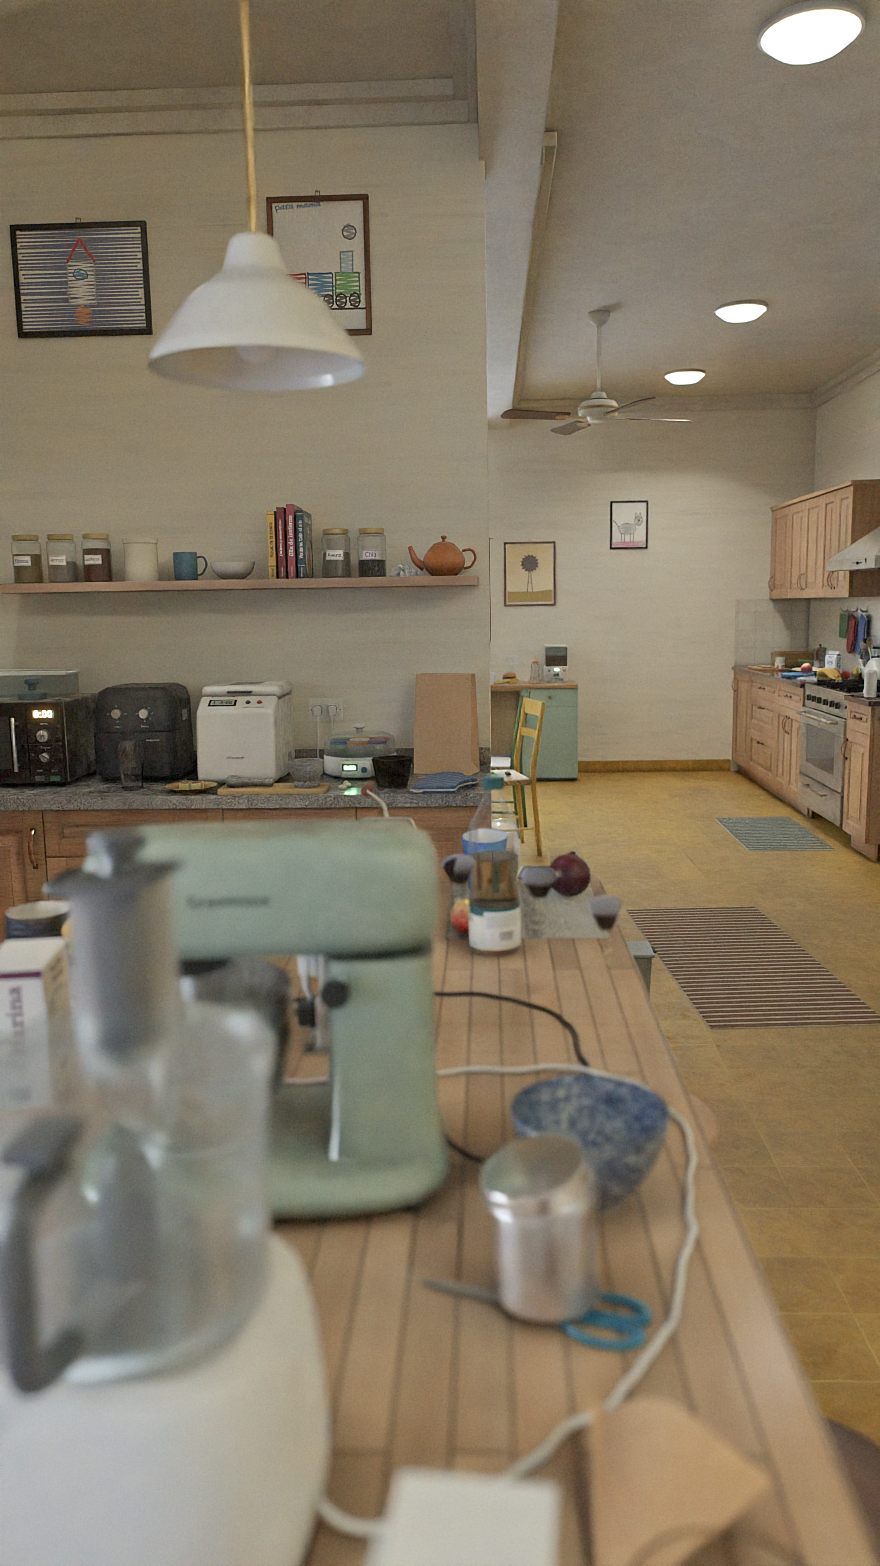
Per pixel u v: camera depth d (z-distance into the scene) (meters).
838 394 8.345
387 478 3.722
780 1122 3.086
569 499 9.138
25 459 3.759
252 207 1.385
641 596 9.241
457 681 3.602
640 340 6.975
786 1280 2.371
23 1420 0.572
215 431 3.719
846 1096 3.240
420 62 3.351
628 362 7.613
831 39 3.127
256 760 3.464
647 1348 0.829
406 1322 0.864
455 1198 1.043
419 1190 1.013
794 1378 0.795
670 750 9.439
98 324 3.670
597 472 9.094
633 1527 0.637
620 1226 0.992
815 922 4.982
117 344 3.686
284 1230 0.994
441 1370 0.809
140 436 3.732
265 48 3.251
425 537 3.748
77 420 3.731
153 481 3.754
